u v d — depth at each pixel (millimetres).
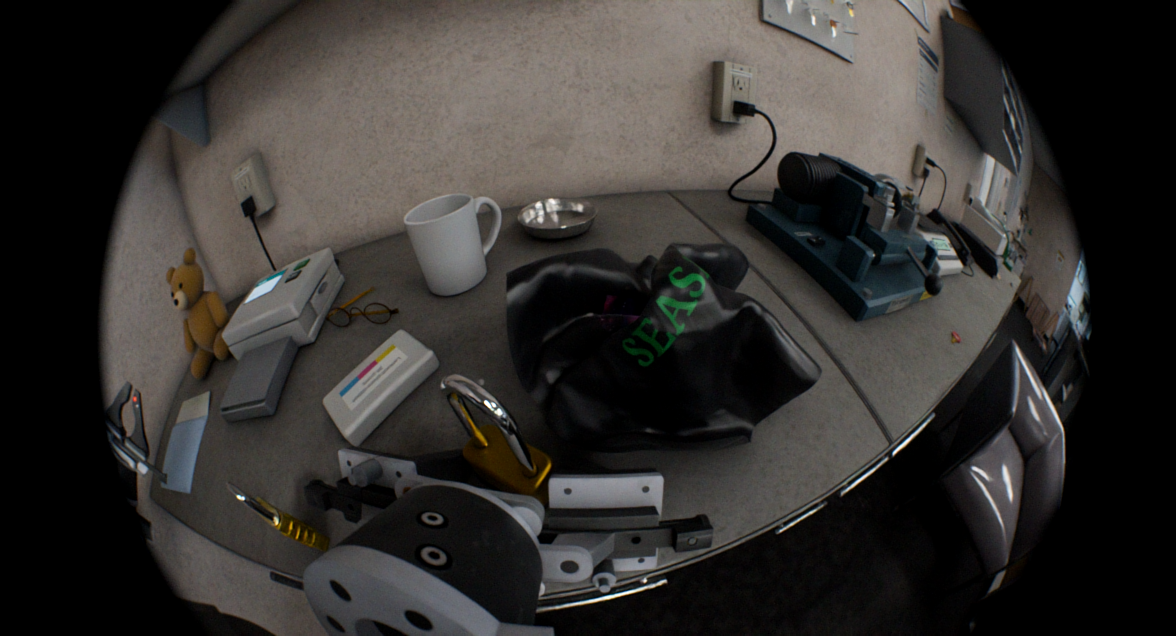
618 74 403
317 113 293
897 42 279
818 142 531
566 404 214
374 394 220
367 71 285
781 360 176
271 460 181
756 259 388
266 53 144
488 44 324
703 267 218
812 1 263
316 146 332
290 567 116
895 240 286
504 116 417
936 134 491
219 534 98
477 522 72
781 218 424
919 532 654
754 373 194
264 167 298
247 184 276
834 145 538
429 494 78
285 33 141
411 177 440
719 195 561
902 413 204
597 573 99
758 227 449
